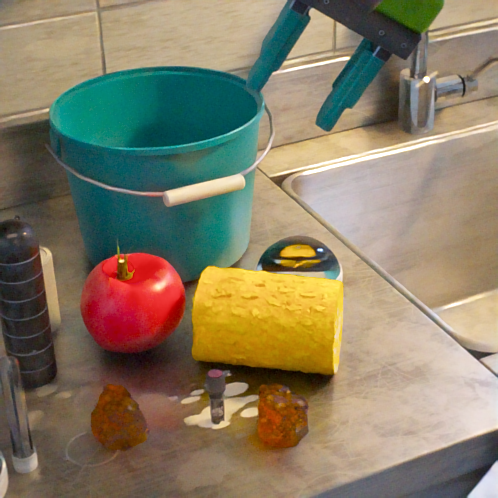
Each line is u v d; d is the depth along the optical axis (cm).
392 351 101.2
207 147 104.1
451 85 142.3
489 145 144.9
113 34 126.5
